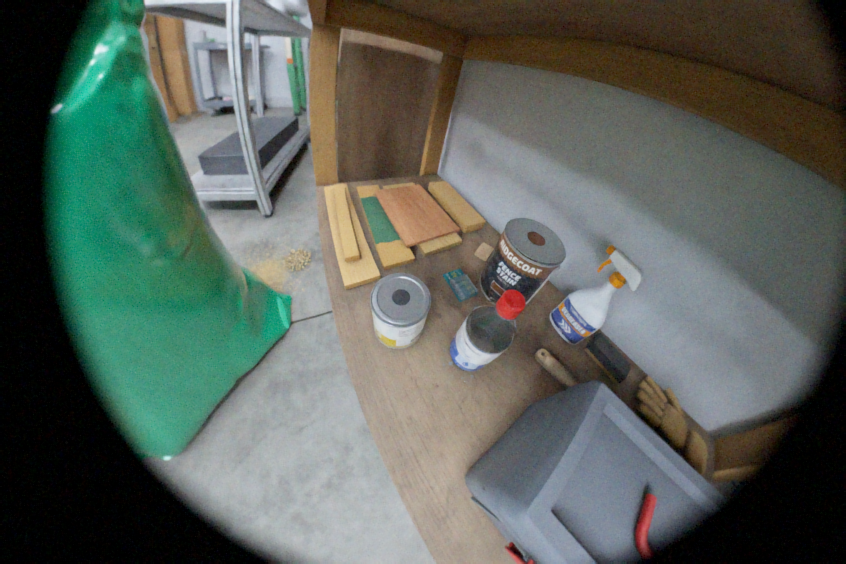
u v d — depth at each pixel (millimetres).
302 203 865
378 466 232
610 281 333
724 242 239
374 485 199
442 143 960
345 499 164
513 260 401
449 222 676
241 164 667
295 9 877
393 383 274
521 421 226
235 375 243
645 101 344
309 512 126
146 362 96
